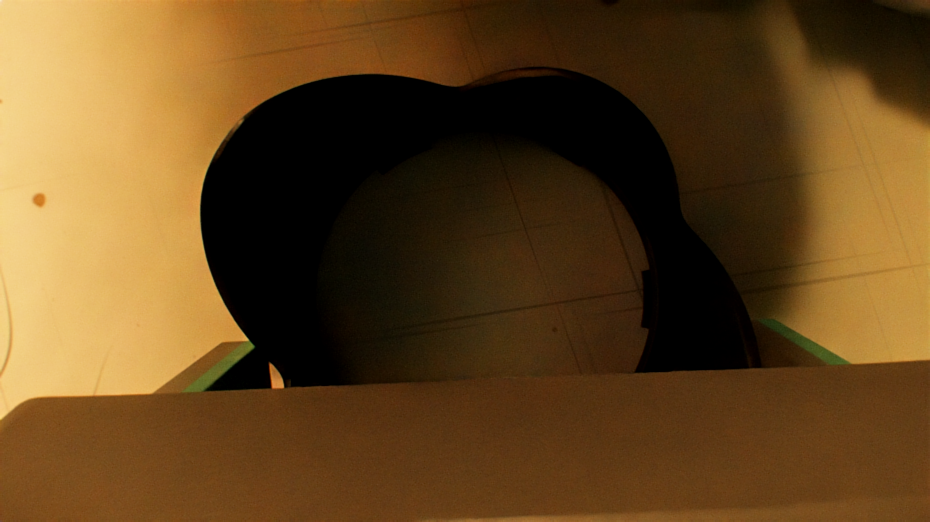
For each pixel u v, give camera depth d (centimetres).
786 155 14.3
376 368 14.4
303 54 14.5
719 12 14.4
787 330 12.3
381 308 14.4
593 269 14.3
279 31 14.5
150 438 6.0
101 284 14.5
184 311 14.4
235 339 14.4
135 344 14.4
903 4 12.8
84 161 14.5
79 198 14.5
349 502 5.0
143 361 14.4
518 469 5.3
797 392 6.4
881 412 5.9
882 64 14.3
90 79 14.6
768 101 14.3
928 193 14.2
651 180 13.2
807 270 14.2
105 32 14.6
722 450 5.5
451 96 13.3
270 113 11.1
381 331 14.4
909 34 14.3
